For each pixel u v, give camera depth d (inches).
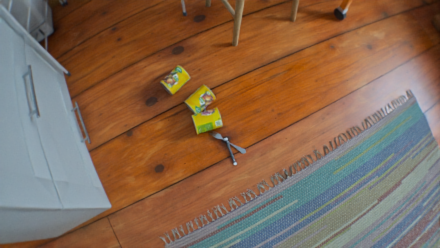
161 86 44.82
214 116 40.57
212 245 38.81
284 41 47.38
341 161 42.17
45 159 26.26
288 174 41.76
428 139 43.43
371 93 45.43
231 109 44.07
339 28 48.66
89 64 45.80
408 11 51.47
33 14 38.76
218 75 45.44
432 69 47.61
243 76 45.48
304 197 40.76
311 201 40.62
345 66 46.57
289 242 39.05
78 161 36.39
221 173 41.63
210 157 42.19
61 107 38.56
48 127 30.49
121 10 48.81
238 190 41.07
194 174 41.52
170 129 43.10
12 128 21.57
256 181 41.44
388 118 44.22
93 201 34.12
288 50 46.94
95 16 48.56
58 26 48.19
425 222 39.50
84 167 37.60
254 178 41.54
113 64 45.79
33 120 26.83
